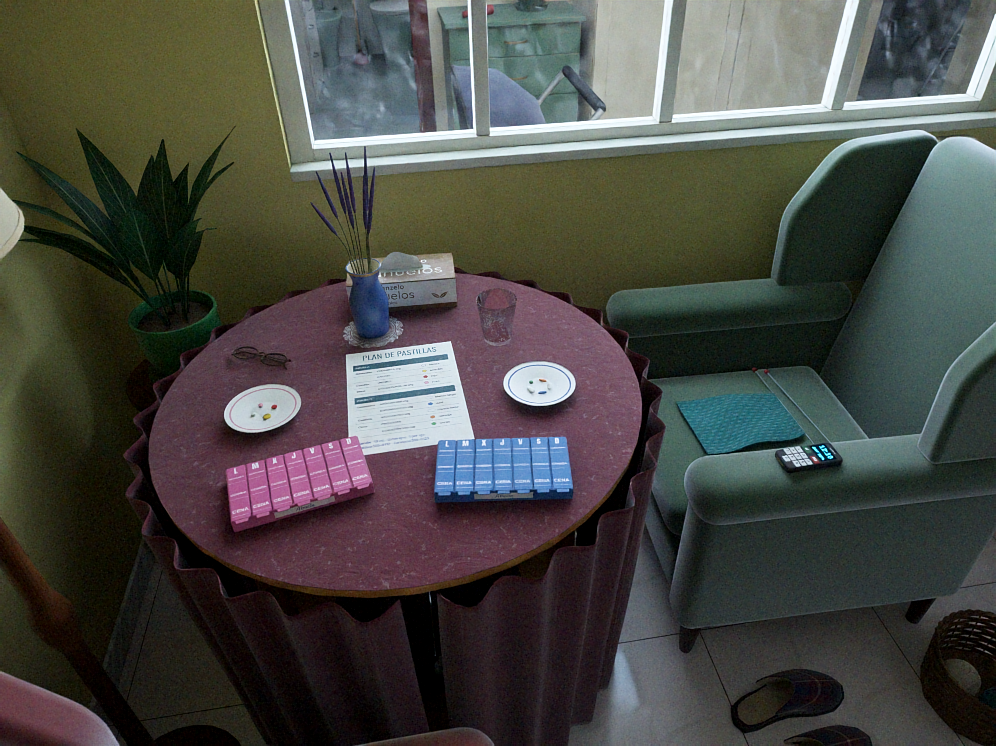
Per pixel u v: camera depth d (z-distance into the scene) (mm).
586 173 1762
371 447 1183
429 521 1054
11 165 1455
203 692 1622
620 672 1642
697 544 1378
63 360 1577
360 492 1091
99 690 1161
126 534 1795
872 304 1755
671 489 1552
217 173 1364
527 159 1703
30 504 1385
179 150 1573
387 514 1066
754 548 1384
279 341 1440
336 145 1679
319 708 1186
